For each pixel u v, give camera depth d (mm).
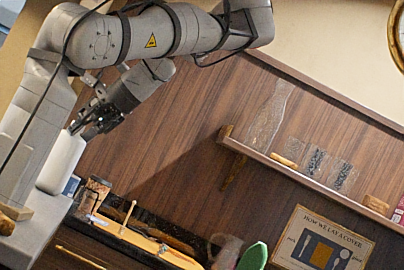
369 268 3422
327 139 3407
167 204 3359
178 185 3362
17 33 2314
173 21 1613
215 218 3373
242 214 3382
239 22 1793
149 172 3353
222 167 3375
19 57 2315
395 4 3462
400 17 3431
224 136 3135
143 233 3227
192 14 1657
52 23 1505
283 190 3394
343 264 3404
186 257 3126
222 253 3364
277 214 3392
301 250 3391
